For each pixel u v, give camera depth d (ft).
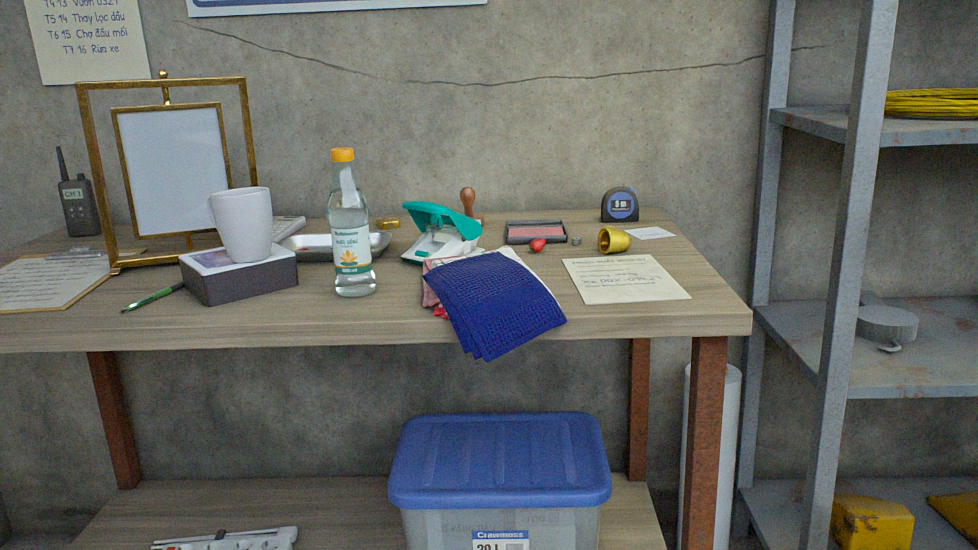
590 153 4.877
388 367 5.435
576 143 4.859
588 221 4.628
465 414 4.860
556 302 3.082
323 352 5.414
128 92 4.853
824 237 5.006
